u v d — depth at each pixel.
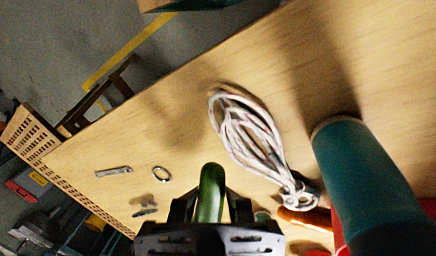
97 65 1.278
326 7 0.169
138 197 0.503
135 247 0.161
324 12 0.172
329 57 0.195
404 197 0.126
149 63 1.181
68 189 0.965
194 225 0.160
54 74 1.422
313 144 0.233
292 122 0.254
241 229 0.160
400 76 0.188
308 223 0.331
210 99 0.239
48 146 0.731
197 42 1.035
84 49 1.221
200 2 0.560
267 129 0.259
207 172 0.237
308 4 0.171
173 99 0.276
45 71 1.425
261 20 0.190
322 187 0.318
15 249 1.713
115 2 0.993
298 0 0.172
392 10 0.157
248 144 0.296
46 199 2.105
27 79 1.532
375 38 0.174
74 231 1.918
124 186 0.483
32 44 1.290
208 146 0.319
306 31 0.186
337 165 0.175
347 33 0.178
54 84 1.491
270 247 0.165
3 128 1.763
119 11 1.019
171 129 0.314
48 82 1.493
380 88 0.201
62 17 1.111
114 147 0.385
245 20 0.915
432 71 0.177
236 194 0.237
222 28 0.962
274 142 0.264
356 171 0.156
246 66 0.222
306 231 0.419
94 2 1.015
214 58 0.225
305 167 0.299
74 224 2.273
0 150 1.529
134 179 0.447
